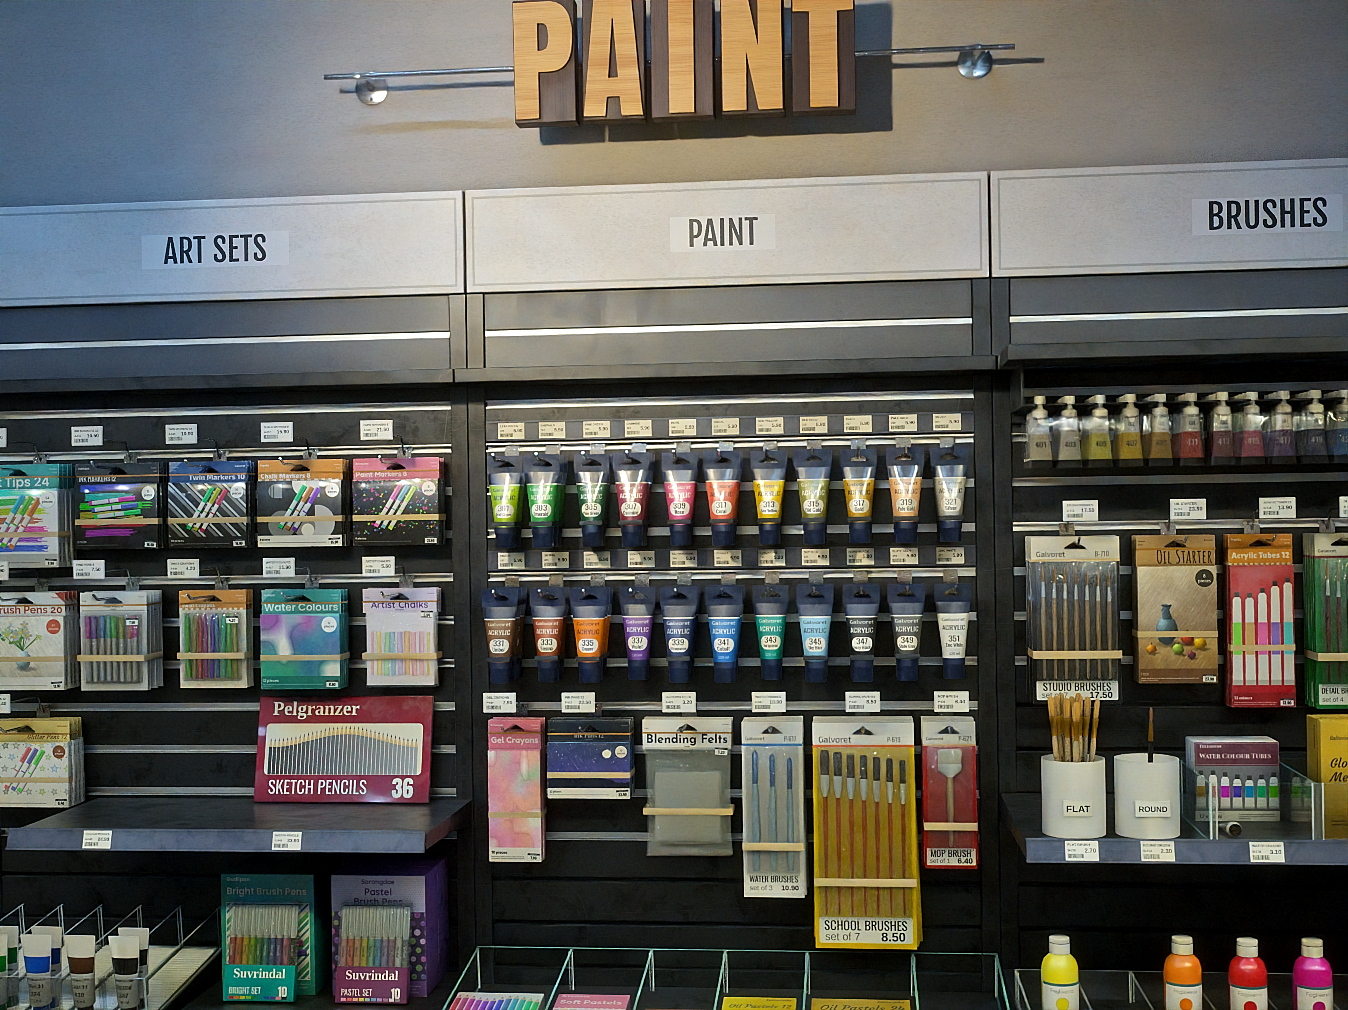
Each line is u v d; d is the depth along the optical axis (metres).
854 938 2.628
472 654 2.789
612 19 2.711
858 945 2.628
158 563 2.855
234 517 2.776
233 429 2.840
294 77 2.901
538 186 2.853
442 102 2.872
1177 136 2.736
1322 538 2.563
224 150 2.915
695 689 2.752
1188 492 2.665
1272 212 2.641
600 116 2.712
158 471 2.798
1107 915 2.678
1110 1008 2.470
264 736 2.806
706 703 2.764
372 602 2.767
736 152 2.816
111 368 2.864
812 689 2.731
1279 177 2.640
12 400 2.884
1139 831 2.304
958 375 2.705
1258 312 2.658
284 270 2.820
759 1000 2.521
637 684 2.763
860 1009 2.479
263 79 2.907
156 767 2.855
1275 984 2.581
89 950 2.535
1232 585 2.597
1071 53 2.755
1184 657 2.599
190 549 2.848
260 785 2.788
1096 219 2.671
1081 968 2.683
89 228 2.858
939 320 2.714
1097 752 2.681
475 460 2.788
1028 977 2.639
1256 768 2.419
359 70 2.888
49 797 2.802
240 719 2.838
